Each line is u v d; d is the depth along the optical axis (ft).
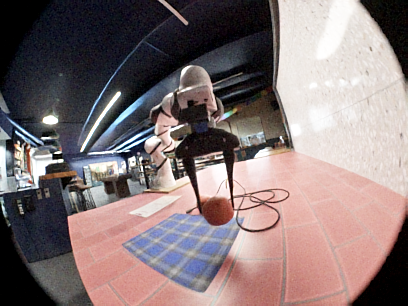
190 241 0.827
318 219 0.577
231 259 0.560
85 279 0.254
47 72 2.967
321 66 1.024
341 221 0.407
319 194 0.876
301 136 3.149
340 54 0.538
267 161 3.928
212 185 2.603
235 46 6.979
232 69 10.974
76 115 9.975
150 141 2.998
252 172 2.918
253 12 4.341
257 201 1.228
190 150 0.849
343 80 0.694
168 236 0.930
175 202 1.910
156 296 0.307
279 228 0.706
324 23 0.466
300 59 1.549
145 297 0.288
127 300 0.236
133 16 3.519
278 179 1.825
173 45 6.741
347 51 0.413
